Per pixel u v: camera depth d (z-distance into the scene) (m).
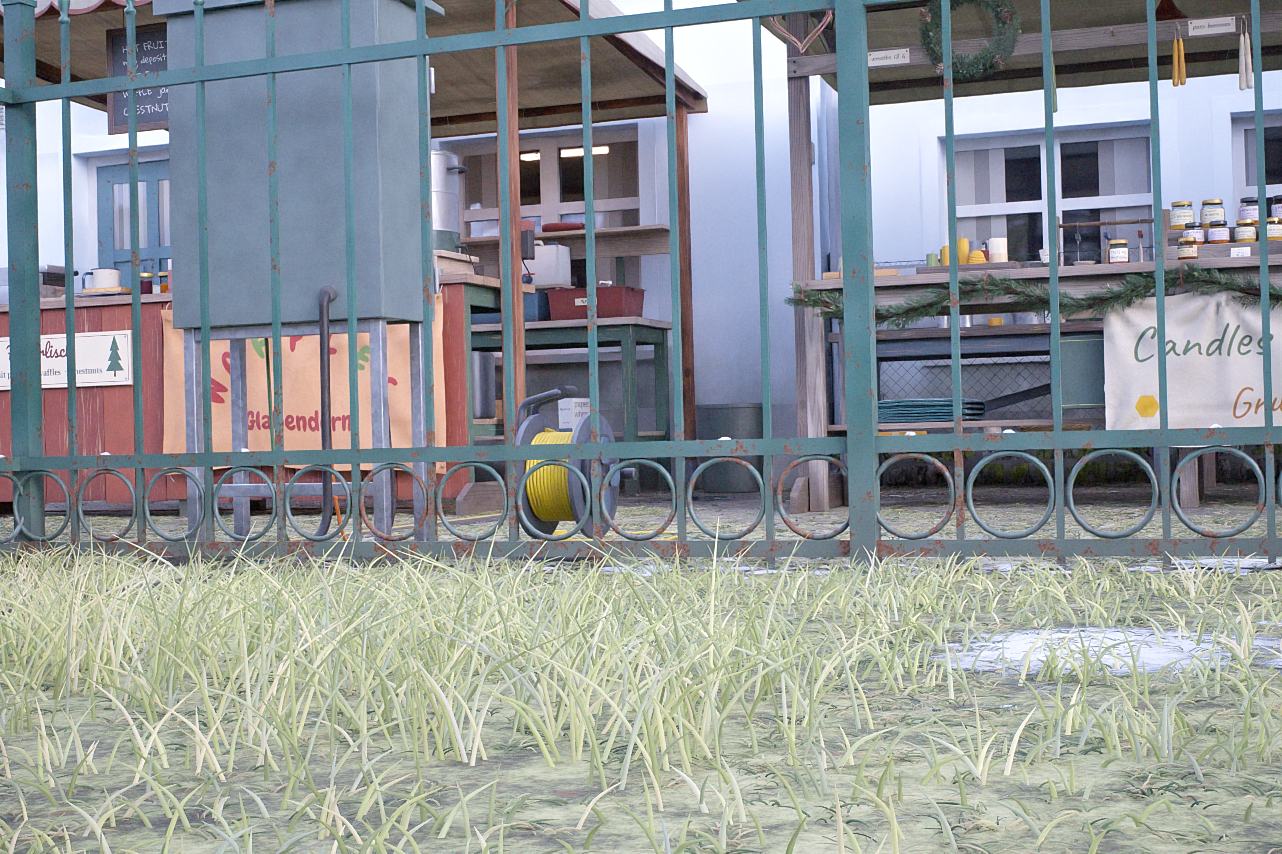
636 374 8.080
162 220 10.021
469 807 1.253
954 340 3.221
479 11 7.427
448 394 6.377
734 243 8.635
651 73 8.000
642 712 1.375
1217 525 4.390
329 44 3.853
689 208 8.561
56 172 10.091
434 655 1.965
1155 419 5.439
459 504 6.243
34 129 4.027
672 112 3.414
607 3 7.320
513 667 1.567
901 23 7.474
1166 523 3.088
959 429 3.218
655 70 8.042
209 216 3.966
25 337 3.985
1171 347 5.426
